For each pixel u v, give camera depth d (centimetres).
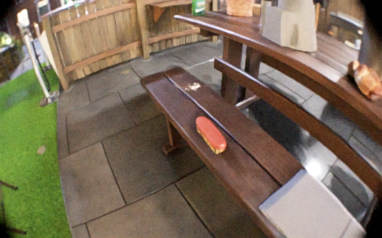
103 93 186.5
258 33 76.5
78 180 109.1
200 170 114.5
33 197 94.9
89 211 92.9
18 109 183.3
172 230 86.6
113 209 95.2
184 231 86.0
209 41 285.6
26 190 98.3
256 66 137.6
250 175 59.3
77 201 97.2
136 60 243.7
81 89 198.1
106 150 128.8
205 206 96.4
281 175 57.9
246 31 78.1
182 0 209.8
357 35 164.7
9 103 200.8
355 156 56.3
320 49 66.5
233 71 113.0
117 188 105.9
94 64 211.4
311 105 156.8
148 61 237.4
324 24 249.1
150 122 149.1
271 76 197.7
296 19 56.8
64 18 156.0
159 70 215.2
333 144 66.9
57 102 182.1
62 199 97.5
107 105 169.7
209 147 69.5
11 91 233.0
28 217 82.8
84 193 102.0
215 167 62.9
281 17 56.9
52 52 164.4
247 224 86.0
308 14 53.9
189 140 74.0
